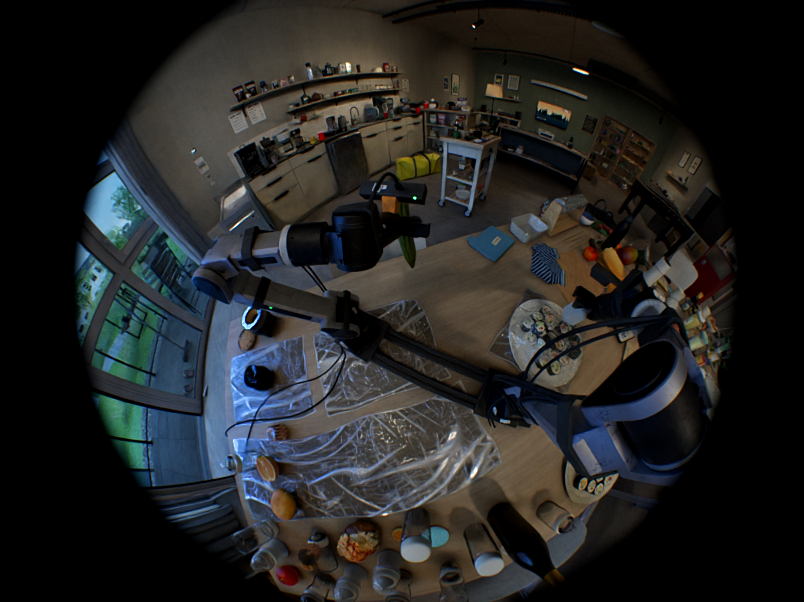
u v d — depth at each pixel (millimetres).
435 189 2442
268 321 522
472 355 487
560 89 2386
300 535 185
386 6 841
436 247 727
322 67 1362
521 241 725
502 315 545
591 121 2499
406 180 2669
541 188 2510
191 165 954
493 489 272
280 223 1964
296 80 1280
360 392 451
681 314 363
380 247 246
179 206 957
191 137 778
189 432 731
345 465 335
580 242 713
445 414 405
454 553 167
